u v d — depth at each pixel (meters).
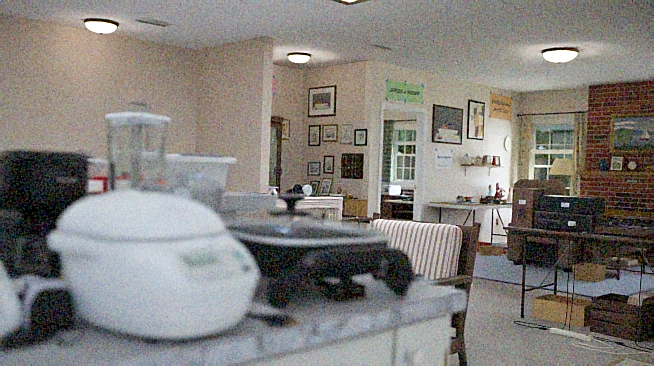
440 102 8.954
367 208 7.952
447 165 9.136
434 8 5.341
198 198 1.593
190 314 0.809
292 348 0.947
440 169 9.021
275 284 1.075
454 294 1.249
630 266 7.369
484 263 8.048
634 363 3.880
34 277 1.023
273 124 7.996
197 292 0.806
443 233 3.332
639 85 8.935
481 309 5.303
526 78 8.966
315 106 8.649
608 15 5.385
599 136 9.342
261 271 1.131
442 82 8.968
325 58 7.891
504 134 10.240
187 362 0.817
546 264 8.143
